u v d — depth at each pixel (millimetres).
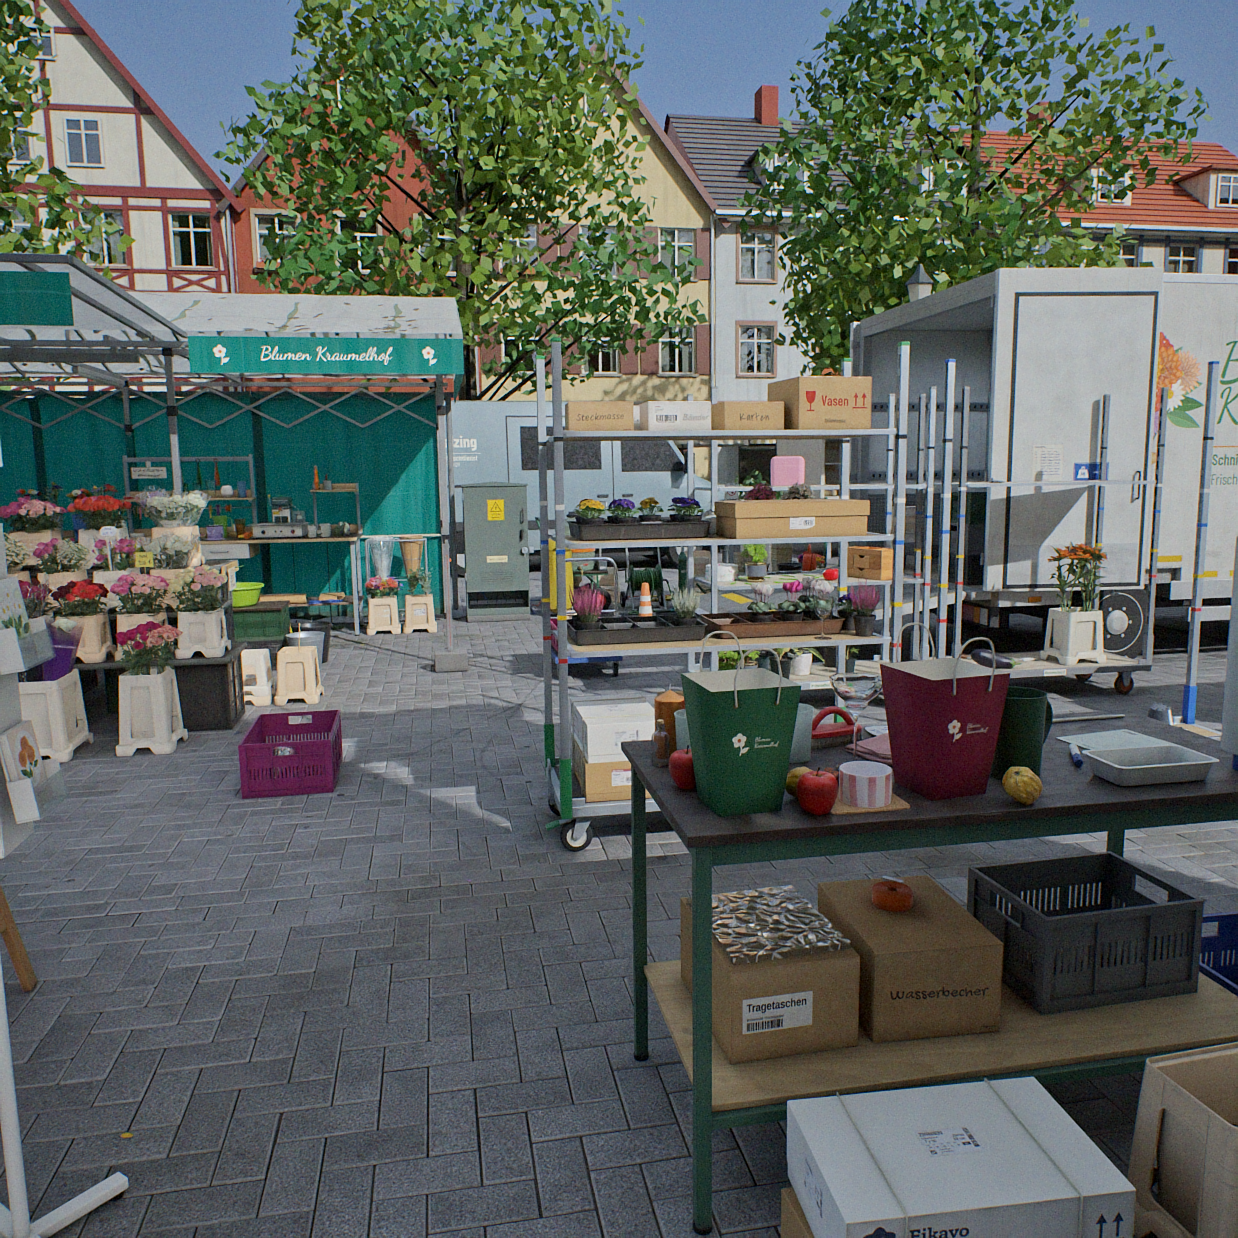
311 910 3303
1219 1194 1680
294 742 4459
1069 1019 2131
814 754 2222
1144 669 6182
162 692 5188
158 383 9143
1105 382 6509
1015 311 6418
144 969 2912
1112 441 6567
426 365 6734
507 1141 2140
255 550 9005
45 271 4684
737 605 7804
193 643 5583
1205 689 6366
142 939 3107
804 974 1992
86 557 6451
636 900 2364
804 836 1772
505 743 5312
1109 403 6466
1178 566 7007
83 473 9186
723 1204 1948
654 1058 2434
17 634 1695
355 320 7125
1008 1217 1534
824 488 5642
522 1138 2149
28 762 1730
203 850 3839
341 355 6617
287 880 3544
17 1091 2340
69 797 4508
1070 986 2164
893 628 3820
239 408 9373
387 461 9668
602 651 3626
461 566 13938
